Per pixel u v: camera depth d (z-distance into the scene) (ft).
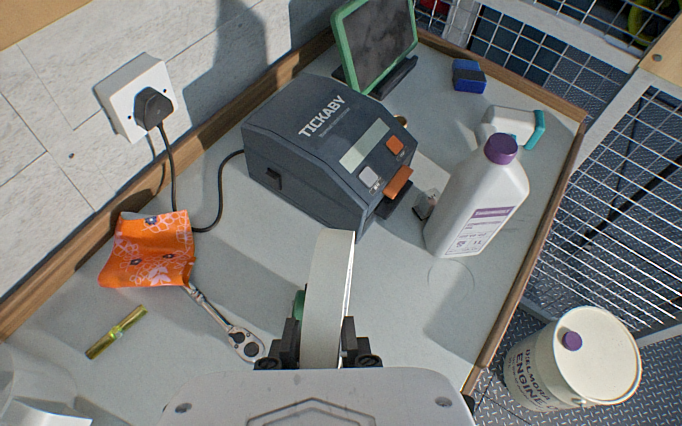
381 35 2.408
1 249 1.438
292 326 0.662
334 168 1.667
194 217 1.998
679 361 4.600
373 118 1.821
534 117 2.253
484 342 1.760
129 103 1.514
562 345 3.499
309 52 2.588
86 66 1.374
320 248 0.671
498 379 4.403
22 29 1.079
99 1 1.276
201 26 1.764
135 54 1.539
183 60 1.778
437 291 1.879
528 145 2.350
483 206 1.523
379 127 1.820
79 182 1.617
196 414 0.377
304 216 2.046
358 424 0.361
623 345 3.522
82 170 1.600
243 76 2.256
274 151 1.768
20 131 1.277
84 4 1.203
